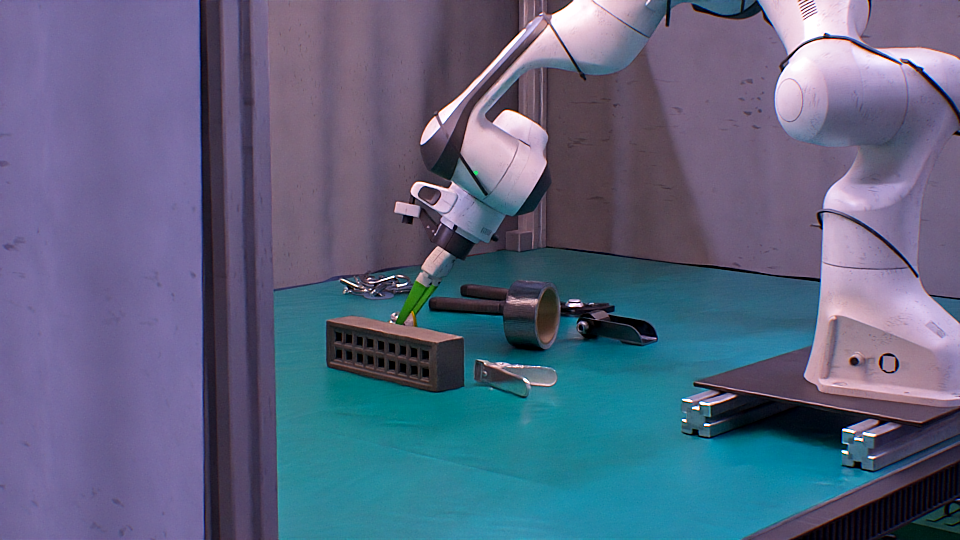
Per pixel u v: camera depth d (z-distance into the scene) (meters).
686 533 1.615
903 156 1.971
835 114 1.905
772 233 3.039
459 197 2.385
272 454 1.132
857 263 1.970
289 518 1.661
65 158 1.146
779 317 2.659
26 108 1.193
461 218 2.380
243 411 1.109
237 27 1.071
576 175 3.322
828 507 1.705
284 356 2.384
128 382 1.151
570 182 3.333
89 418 1.167
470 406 2.101
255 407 1.122
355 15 2.984
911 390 1.941
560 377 2.255
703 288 2.913
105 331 1.152
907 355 1.940
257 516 1.135
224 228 1.083
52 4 1.137
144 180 1.115
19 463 1.252
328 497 1.729
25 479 1.249
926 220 2.839
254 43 1.083
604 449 1.906
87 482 1.177
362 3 2.987
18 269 1.223
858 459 1.826
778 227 3.029
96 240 1.143
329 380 2.240
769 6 2.065
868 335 1.961
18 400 1.243
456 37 3.193
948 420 1.958
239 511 1.115
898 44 2.845
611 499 1.722
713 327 2.582
